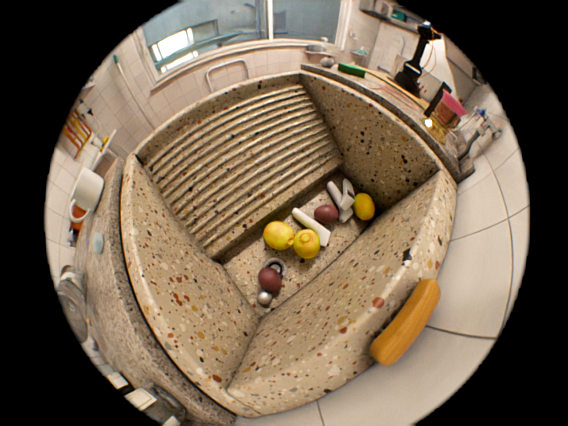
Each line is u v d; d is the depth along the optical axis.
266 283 0.325
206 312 0.177
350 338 0.091
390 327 0.074
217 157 0.297
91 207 0.090
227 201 0.331
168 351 0.072
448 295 0.067
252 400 0.058
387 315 0.096
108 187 0.125
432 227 0.125
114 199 0.130
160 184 0.249
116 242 0.109
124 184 0.147
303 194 0.456
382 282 0.123
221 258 0.399
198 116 0.246
